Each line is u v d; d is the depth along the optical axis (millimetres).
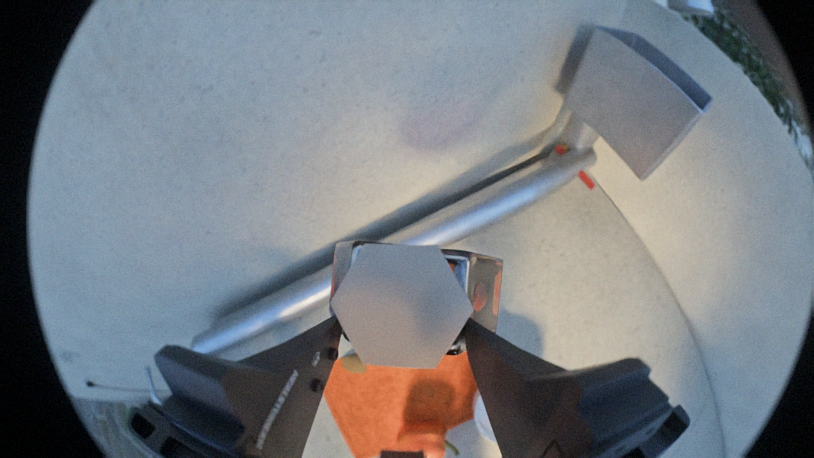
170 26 83
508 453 61
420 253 94
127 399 532
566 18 277
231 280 399
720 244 291
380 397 380
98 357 208
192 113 158
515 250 515
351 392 382
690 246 380
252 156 244
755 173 170
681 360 354
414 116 336
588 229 536
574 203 570
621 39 277
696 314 379
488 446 331
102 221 131
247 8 119
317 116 255
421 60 261
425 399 380
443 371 405
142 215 181
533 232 534
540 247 517
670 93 188
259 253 390
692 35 183
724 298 286
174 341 431
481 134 455
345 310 91
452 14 220
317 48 189
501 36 274
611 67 251
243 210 296
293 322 441
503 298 468
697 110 161
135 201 163
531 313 452
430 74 285
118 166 122
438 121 369
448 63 282
